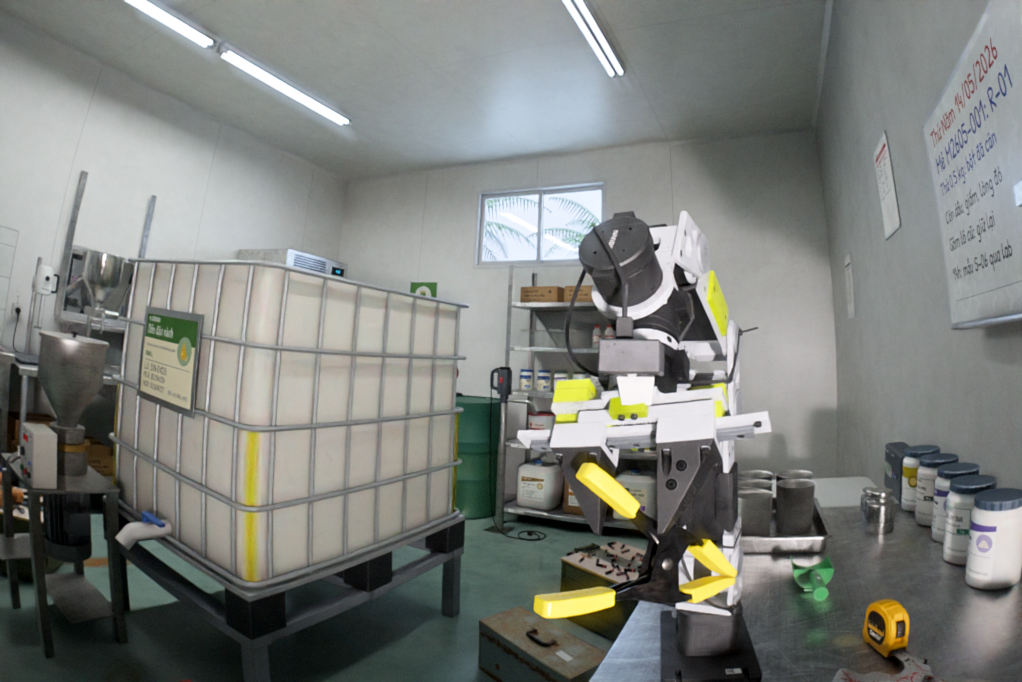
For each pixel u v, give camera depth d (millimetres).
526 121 3953
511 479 3869
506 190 4697
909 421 1438
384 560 1619
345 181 5476
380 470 1742
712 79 3223
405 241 4972
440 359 2192
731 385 596
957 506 685
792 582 735
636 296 424
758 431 351
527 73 3267
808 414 3202
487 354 4291
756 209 3795
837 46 2413
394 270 4922
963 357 1012
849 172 2505
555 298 3855
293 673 1292
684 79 3246
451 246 4750
